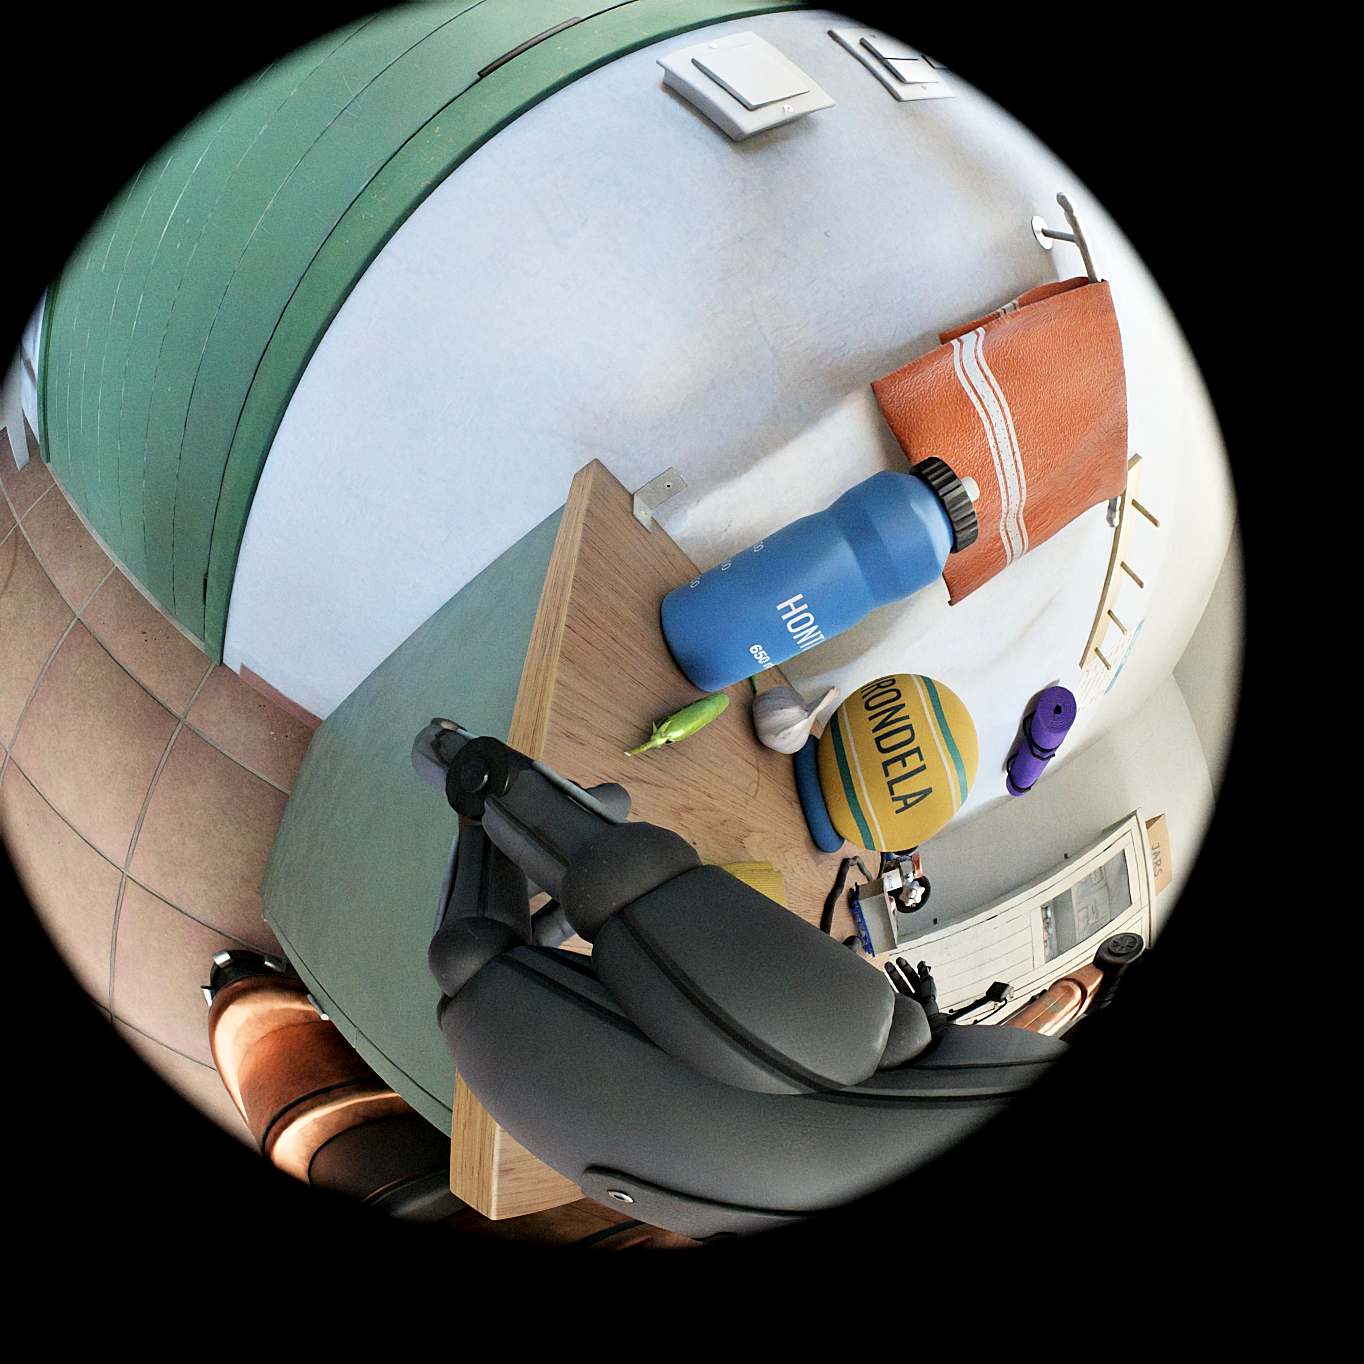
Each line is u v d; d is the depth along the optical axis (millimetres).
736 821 221
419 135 113
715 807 210
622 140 135
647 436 300
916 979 246
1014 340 131
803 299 208
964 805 1045
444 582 417
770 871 188
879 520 179
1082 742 808
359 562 403
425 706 292
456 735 74
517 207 176
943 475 162
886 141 84
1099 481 159
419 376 267
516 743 152
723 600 229
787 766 344
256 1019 182
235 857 448
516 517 359
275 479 327
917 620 409
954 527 163
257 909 423
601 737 166
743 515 342
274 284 187
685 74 72
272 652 549
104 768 277
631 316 235
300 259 177
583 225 187
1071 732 704
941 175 86
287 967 391
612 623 214
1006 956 534
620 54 68
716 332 237
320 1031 227
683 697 239
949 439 192
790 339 232
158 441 269
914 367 169
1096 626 359
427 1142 94
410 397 279
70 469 244
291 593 445
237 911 385
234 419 274
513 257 204
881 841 277
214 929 321
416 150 122
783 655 228
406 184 143
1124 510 203
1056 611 367
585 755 153
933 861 1355
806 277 195
